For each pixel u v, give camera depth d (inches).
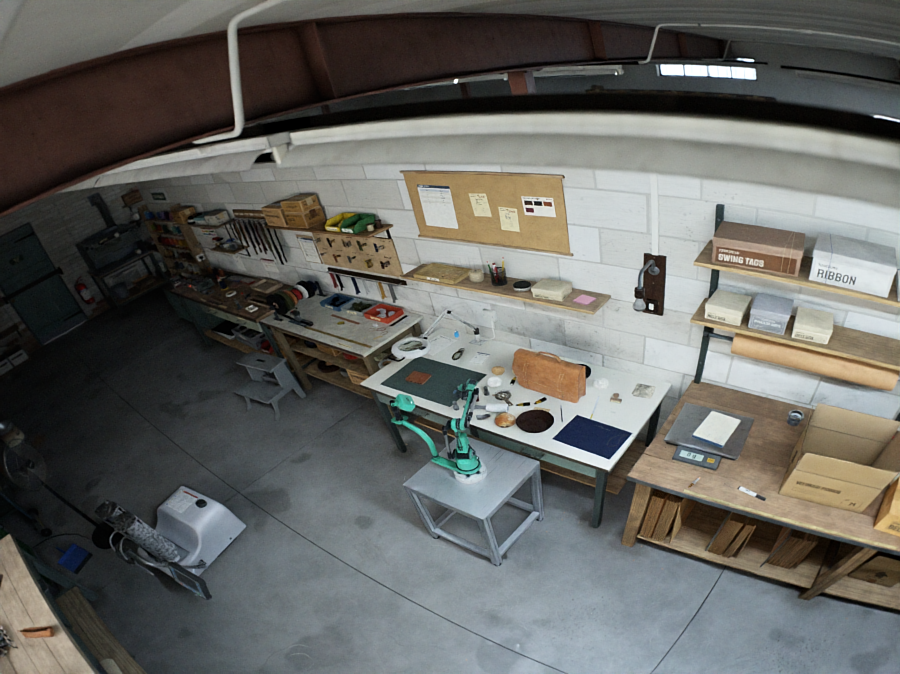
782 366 80.59
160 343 219.38
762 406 84.85
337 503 123.05
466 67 66.14
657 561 91.90
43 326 244.15
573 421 96.18
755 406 85.32
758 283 74.14
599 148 22.20
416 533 111.18
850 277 53.64
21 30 15.23
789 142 17.24
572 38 84.12
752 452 76.02
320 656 82.86
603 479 88.74
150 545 94.24
